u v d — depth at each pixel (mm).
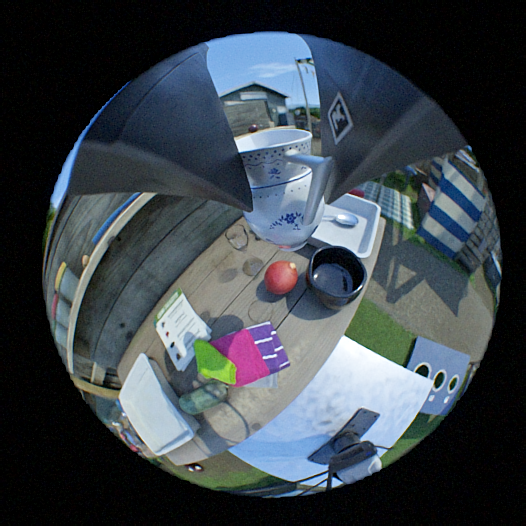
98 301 182
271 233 87
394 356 635
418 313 728
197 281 397
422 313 710
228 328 301
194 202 363
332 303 234
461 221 426
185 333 301
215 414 179
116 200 170
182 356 265
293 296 318
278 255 392
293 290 326
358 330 842
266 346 252
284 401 191
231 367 218
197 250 451
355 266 267
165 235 344
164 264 366
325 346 242
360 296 282
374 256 328
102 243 126
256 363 233
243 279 370
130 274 275
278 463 90
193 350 273
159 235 318
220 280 382
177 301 362
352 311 268
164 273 377
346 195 420
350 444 76
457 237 562
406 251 1074
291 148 51
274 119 3040
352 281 287
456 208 429
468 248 447
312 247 385
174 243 369
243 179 58
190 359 262
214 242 481
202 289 377
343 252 275
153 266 336
